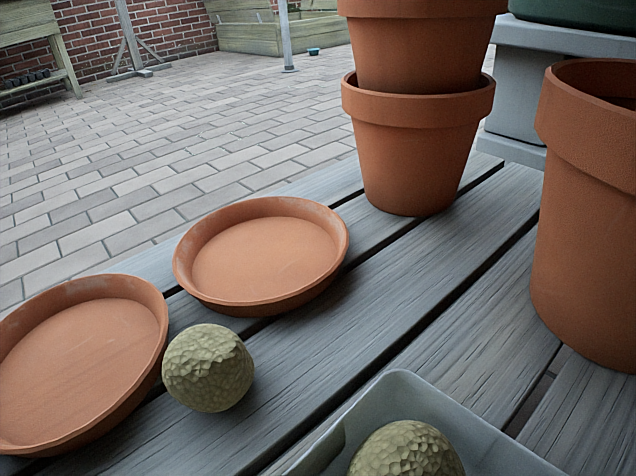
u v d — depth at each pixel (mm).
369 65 305
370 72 309
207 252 347
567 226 202
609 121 145
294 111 1621
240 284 307
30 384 234
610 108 144
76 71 2823
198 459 197
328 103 1680
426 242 346
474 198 404
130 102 2077
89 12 2689
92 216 983
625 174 145
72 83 2287
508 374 227
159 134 1514
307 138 1334
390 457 146
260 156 1224
